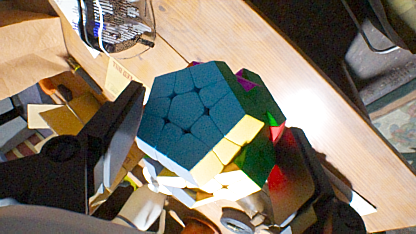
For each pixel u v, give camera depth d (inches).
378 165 11.14
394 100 33.25
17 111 54.28
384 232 16.71
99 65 18.95
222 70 3.69
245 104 3.31
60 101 27.28
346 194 12.79
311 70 10.67
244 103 3.31
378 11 20.70
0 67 15.54
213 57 13.06
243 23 11.22
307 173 2.86
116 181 17.68
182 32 13.24
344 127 11.15
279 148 3.91
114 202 135.27
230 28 11.69
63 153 2.10
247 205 14.76
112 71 18.33
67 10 17.52
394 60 31.11
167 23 13.43
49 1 18.32
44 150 1.99
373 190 12.00
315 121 11.83
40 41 18.13
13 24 15.24
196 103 3.45
